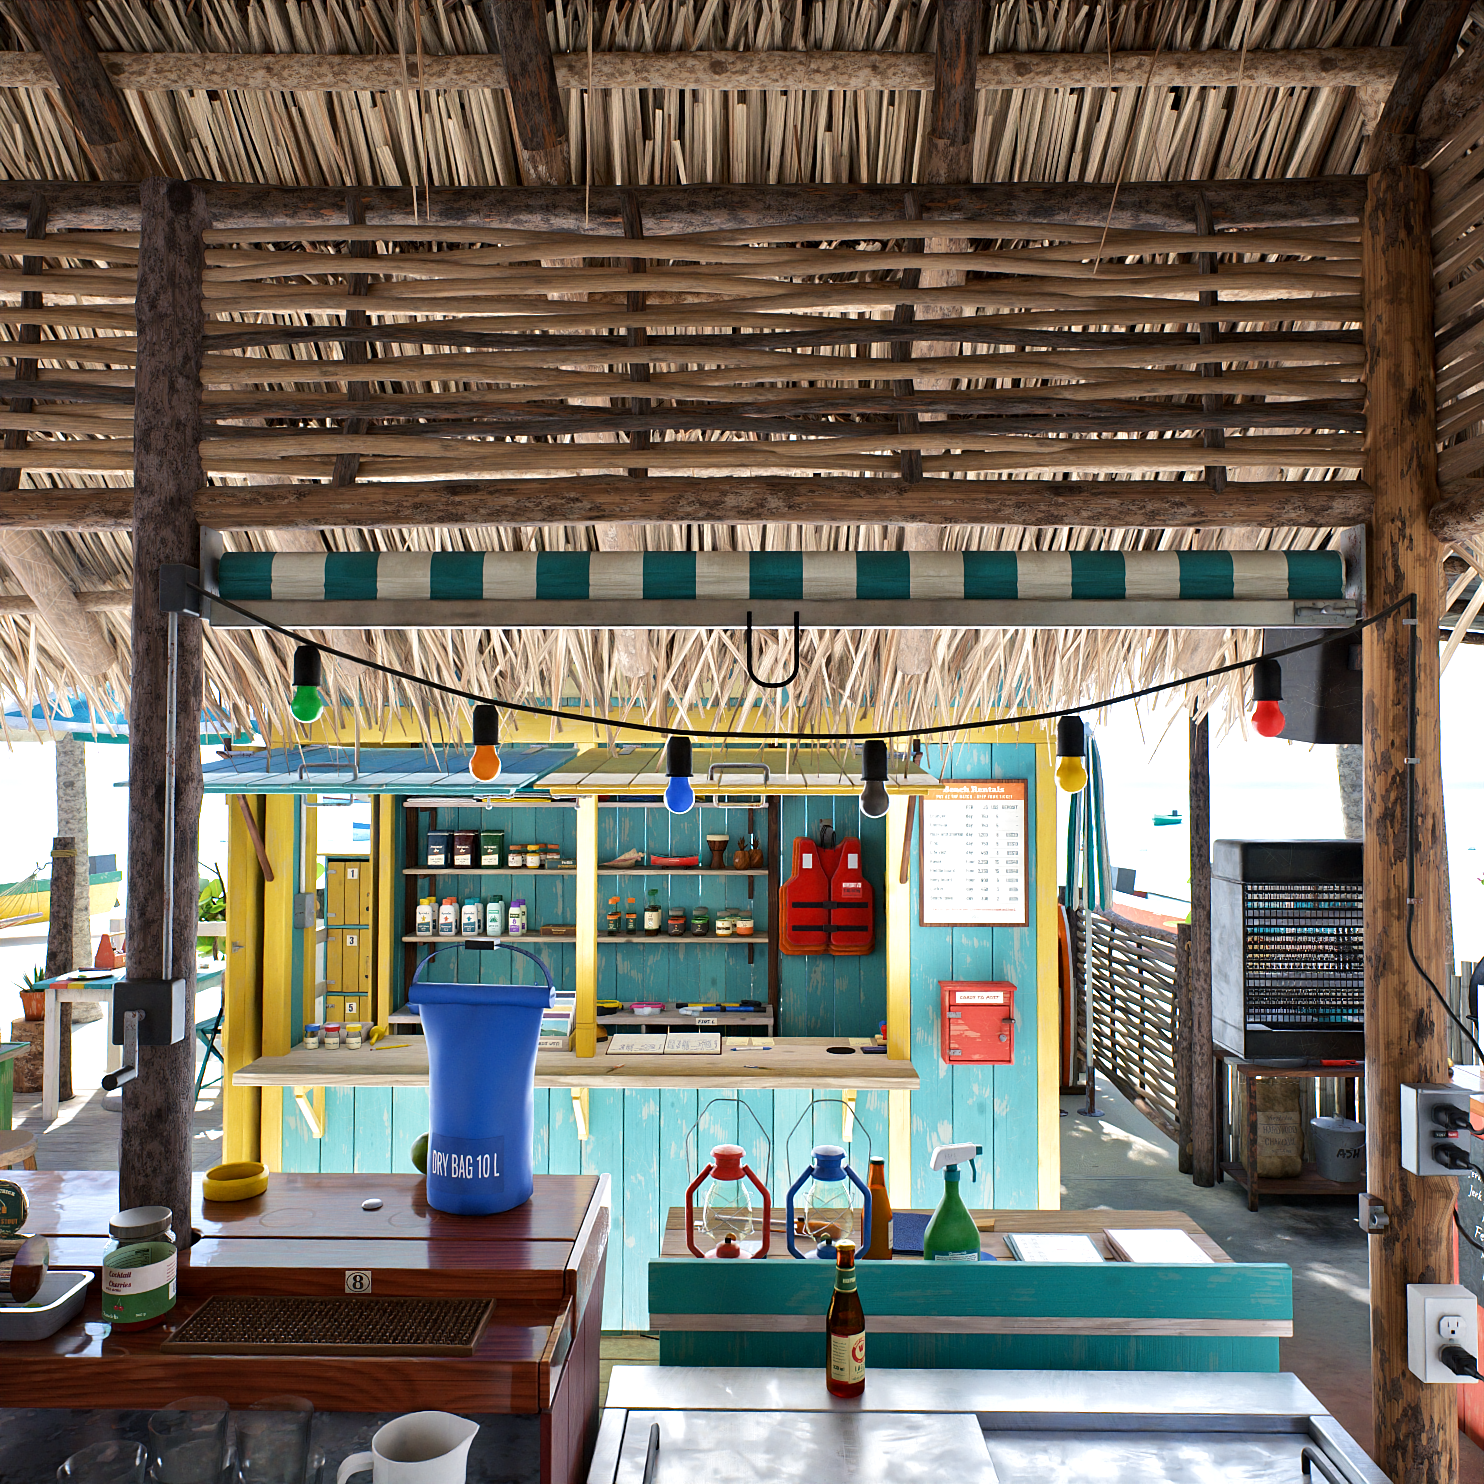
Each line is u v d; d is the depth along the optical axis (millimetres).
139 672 1714
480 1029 1873
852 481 1733
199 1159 5594
